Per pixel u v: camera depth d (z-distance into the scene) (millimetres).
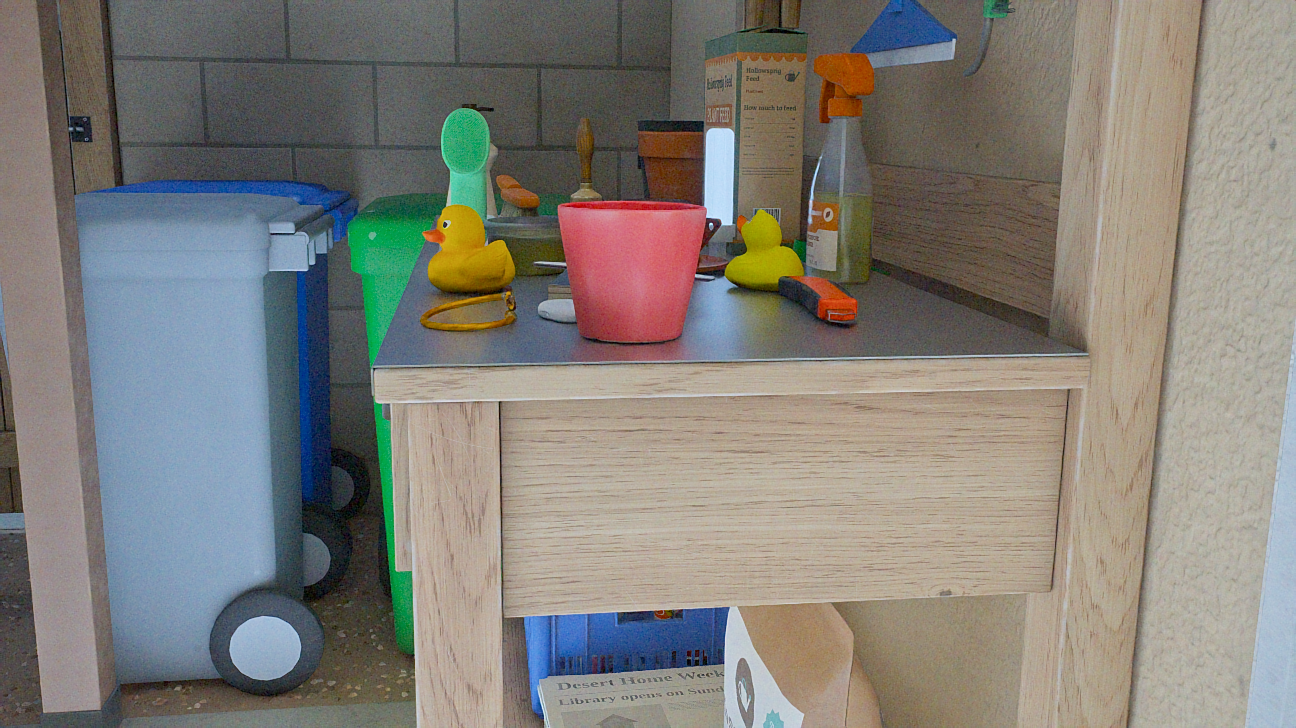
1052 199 943
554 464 806
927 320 948
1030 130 1047
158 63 2797
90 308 1952
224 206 1999
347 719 2047
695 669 1571
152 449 2025
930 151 1278
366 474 3014
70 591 1887
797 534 843
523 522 812
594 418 804
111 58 2789
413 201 2139
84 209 1947
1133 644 880
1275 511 733
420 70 2884
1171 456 842
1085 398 833
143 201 2050
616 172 3003
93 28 2721
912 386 802
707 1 2486
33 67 1723
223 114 2841
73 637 1903
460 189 1283
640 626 1575
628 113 2976
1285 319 722
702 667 1577
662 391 778
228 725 2024
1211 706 802
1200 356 807
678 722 1432
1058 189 933
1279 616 731
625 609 836
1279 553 730
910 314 977
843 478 839
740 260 1111
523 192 1569
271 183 2653
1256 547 753
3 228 1762
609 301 822
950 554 863
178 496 2052
